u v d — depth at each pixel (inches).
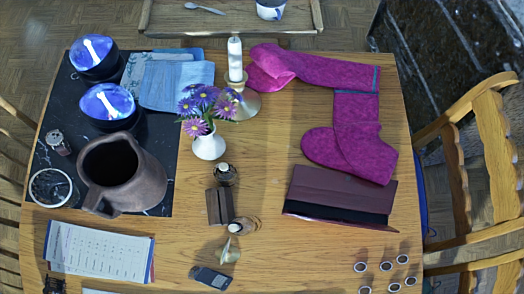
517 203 25.46
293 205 28.74
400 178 30.22
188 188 29.50
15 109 37.94
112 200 24.51
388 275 25.50
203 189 29.49
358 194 28.77
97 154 25.33
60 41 74.96
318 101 34.24
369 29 72.13
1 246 49.97
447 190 58.95
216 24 38.63
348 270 25.87
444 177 60.30
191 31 37.15
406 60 61.18
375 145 31.20
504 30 36.45
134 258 25.88
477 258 51.43
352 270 25.86
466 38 43.72
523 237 52.65
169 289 24.69
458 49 45.82
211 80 34.48
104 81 33.69
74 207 28.01
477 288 47.69
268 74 35.38
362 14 80.53
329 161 30.51
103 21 78.09
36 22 77.99
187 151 31.29
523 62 35.27
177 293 24.53
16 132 62.98
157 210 28.32
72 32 76.34
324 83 34.87
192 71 34.58
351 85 34.60
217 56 36.77
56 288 23.46
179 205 28.67
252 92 34.04
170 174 30.07
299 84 35.20
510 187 26.90
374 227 24.76
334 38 76.55
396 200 29.13
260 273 25.75
